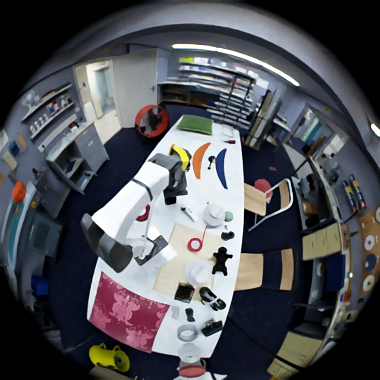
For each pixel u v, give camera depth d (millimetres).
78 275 838
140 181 217
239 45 717
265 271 1227
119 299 335
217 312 425
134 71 1160
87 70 944
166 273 511
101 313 258
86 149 1173
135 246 278
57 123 657
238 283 777
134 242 295
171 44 1134
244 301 1015
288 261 625
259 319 850
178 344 292
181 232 628
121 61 859
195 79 2855
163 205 693
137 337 237
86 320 503
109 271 456
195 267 450
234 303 1004
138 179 222
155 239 569
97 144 1361
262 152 2568
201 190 779
